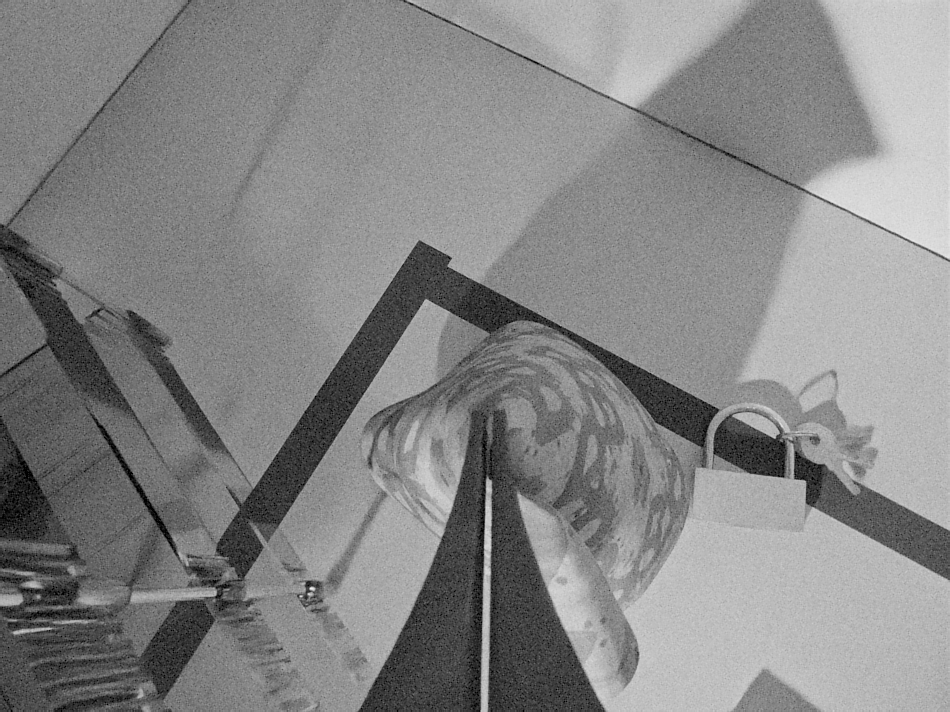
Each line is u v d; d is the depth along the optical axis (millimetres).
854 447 440
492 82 522
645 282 476
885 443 440
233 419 469
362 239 496
